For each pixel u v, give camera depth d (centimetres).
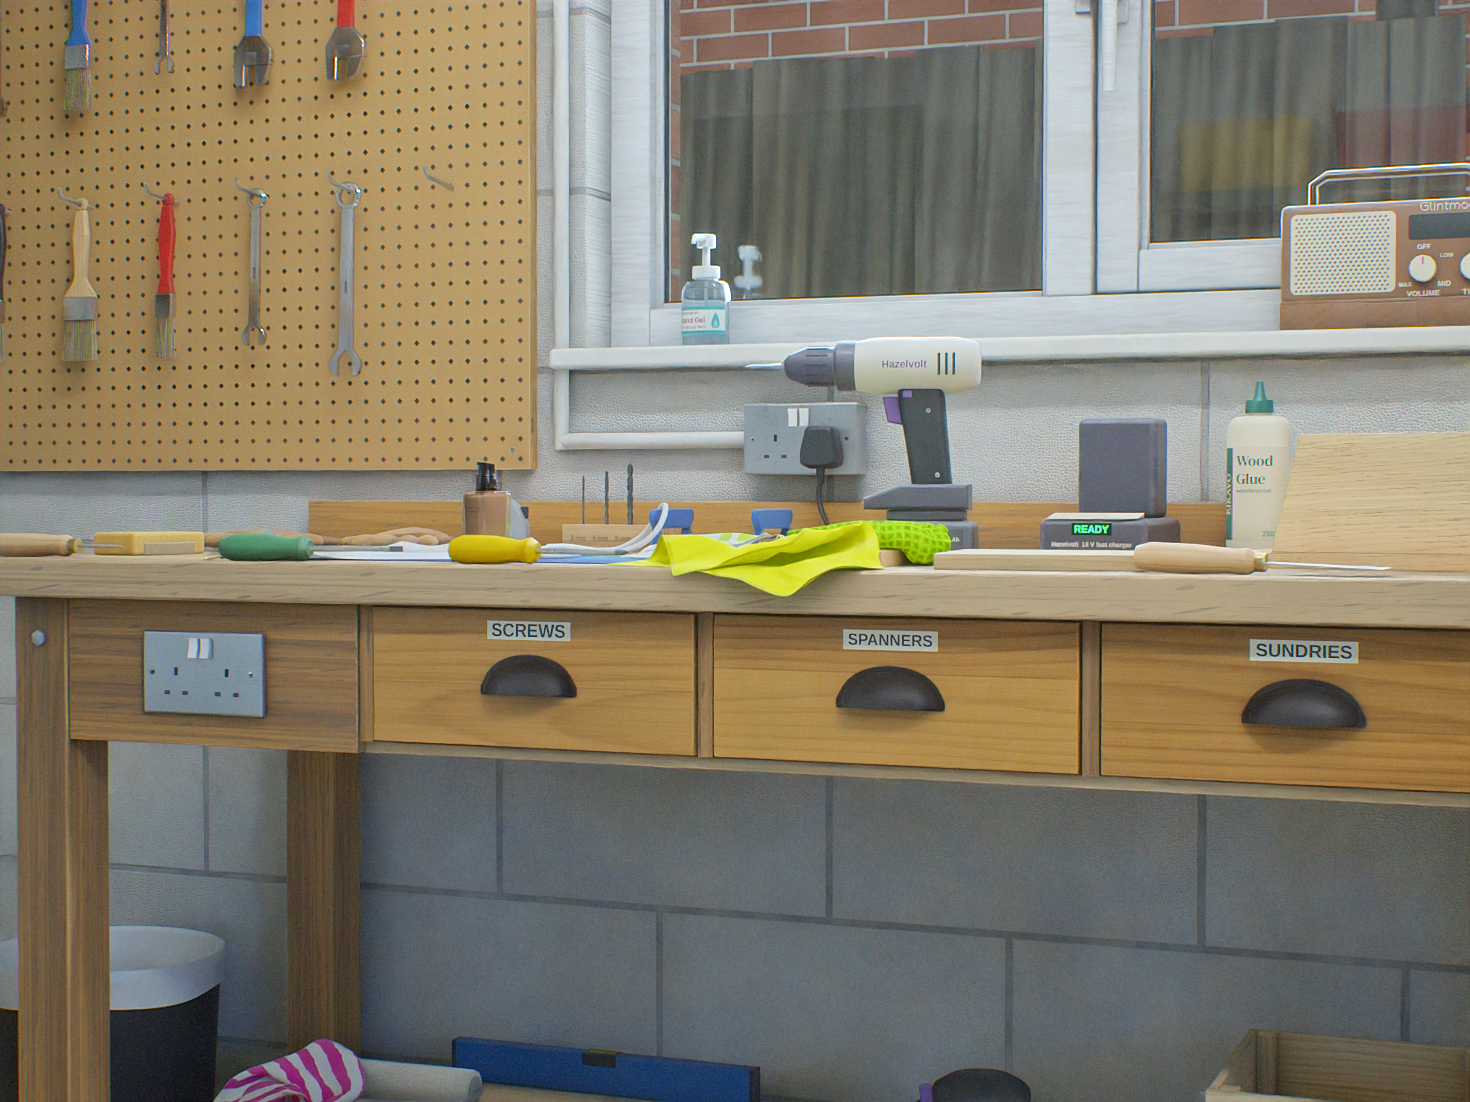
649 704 211.8
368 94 289.4
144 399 303.4
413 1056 292.9
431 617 220.3
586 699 214.3
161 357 298.0
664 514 248.5
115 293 304.8
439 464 286.9
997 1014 263.5
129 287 303.9
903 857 267.4
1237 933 252.9
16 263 310.8
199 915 304.8
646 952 280.2
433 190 286.2
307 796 286.6
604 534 265.0
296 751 287.0
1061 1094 260.9
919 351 241.7
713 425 275.0
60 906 237.6
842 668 204.6
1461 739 184.7
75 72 306.3
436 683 220.3
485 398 284.2
